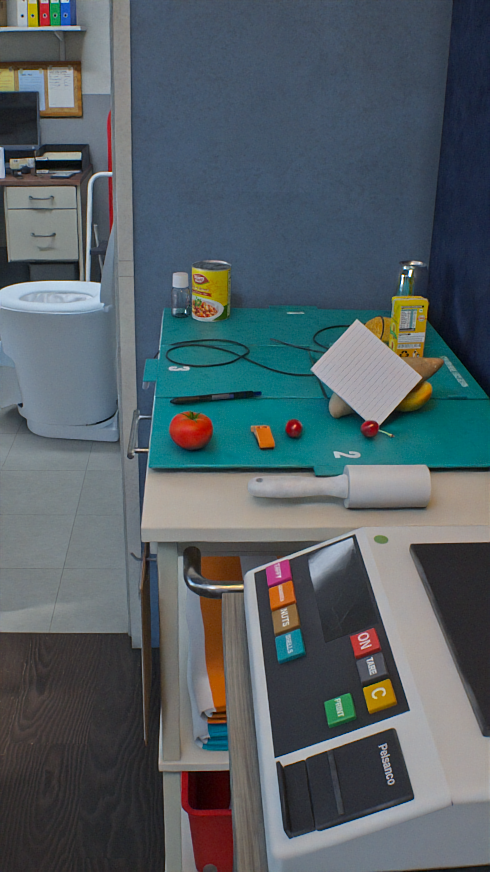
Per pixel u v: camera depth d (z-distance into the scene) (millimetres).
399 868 554
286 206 1709
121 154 1646
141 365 1839
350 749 591
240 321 1651
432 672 637
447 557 763
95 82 4577
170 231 1720
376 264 1768
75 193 4269
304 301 1795
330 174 1685
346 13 1555
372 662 656
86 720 1917
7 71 4509
